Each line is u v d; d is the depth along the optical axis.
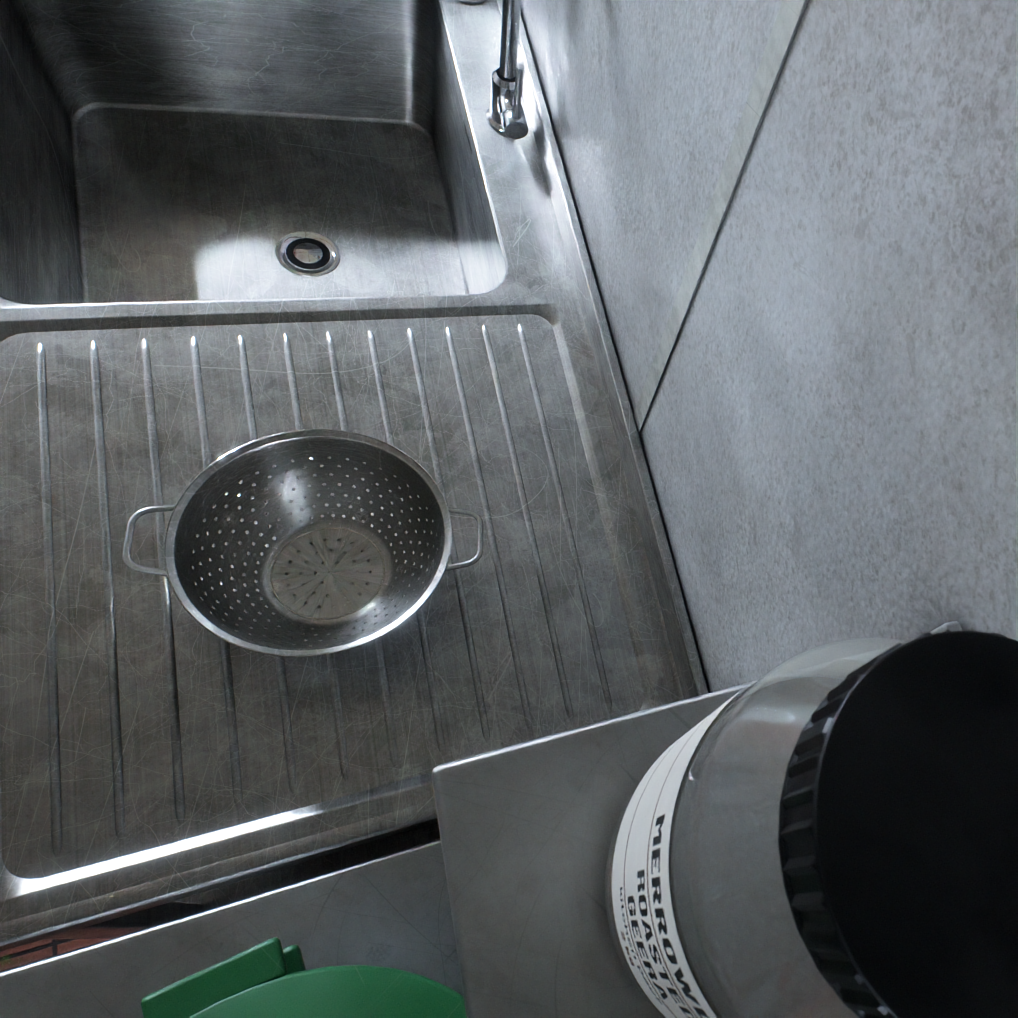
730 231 0.762
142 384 0.988
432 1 1.404
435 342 1.131
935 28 0.478
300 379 1.050
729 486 0.854
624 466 1.137
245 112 1.506
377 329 1.110
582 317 1.216
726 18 0.708
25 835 0.798
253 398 1.022
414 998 0.638
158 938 0.795
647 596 1.081
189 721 0.874
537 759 0.447
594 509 1.111
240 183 1.451
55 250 1.216
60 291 1.205
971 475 0.504
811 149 0.616
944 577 0.543
